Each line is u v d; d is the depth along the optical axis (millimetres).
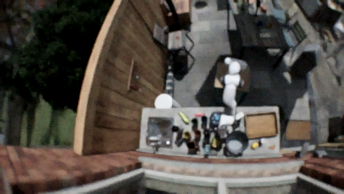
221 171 934
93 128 1132
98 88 1184
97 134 1176
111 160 1002
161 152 1645
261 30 1799
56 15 1340
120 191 818
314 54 1332
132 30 1707
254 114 1447
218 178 905
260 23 1743
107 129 1315
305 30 2100
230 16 2852
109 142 1331
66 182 454
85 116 1018
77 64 1764
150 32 2239
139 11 1797
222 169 936
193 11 3241
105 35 1194
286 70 2178
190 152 1598
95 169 691
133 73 1762
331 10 1272
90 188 538
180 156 1567
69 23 1380
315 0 1462
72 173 523
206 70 2740
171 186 1021
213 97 2575
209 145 1475
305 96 1939
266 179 761
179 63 2782
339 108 1522
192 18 3185
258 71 2385
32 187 275
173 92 2861
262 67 2371
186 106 2706
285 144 1931
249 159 1272
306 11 1993
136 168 1056
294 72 2082
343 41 1525
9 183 181
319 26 1928
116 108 1469
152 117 1855
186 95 2757
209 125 1601
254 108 1469
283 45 1628
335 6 1110
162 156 1496
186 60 2939
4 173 202
